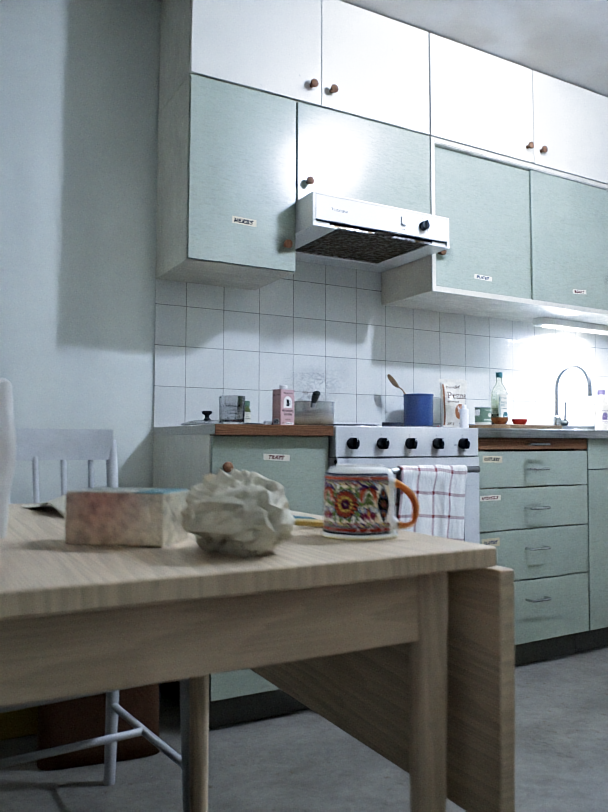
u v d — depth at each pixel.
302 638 0.693
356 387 3.005
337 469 0.838
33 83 2.426
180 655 0.633
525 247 3.078
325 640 0.706
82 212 2.490
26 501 2.359
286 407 2.314
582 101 3.275
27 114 2.412
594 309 3.246
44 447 1.711
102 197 2.526
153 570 0.617
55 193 2.447
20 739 2.006
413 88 2.788
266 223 2.447
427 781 0.751
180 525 0.794
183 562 0.660
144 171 2.605
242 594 0.622
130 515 0.756
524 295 3.062
